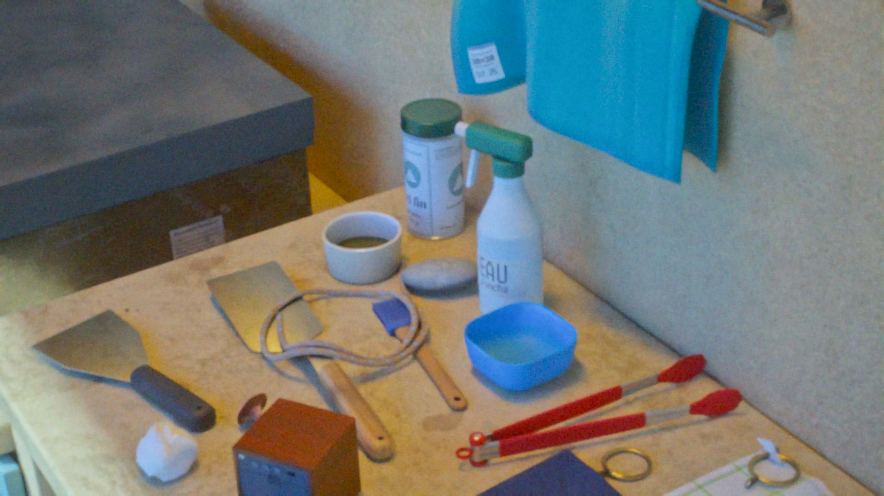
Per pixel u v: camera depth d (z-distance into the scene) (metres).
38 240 1.799
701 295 1.508
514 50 1.573
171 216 1.881
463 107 1.807
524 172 1.562
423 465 1.427
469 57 1.585
